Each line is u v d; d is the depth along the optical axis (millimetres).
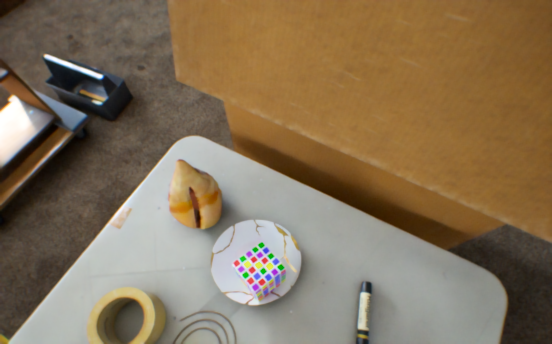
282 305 478
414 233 639
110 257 509
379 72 295
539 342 1148
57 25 1876
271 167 706
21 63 1735
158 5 1962
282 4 294
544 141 270
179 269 501
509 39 235
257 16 313
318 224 536
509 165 297
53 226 1327
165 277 496
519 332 1156
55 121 1384
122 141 1514
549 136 265
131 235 525
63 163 1457
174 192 447
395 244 522
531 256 1288
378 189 564
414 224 607
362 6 264
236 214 543
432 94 286
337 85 323
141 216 540
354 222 538
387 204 593
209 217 490
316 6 281
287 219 540
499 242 1307
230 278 473
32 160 1329
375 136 343
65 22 1889
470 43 247
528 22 223
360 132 349
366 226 535
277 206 550
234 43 346
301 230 531
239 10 318
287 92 358
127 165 1456
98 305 431
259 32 324
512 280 1240
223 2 320
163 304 478
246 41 338
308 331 463
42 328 462
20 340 455
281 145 601
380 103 315
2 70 1120
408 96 298
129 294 437
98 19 1899
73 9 1940
